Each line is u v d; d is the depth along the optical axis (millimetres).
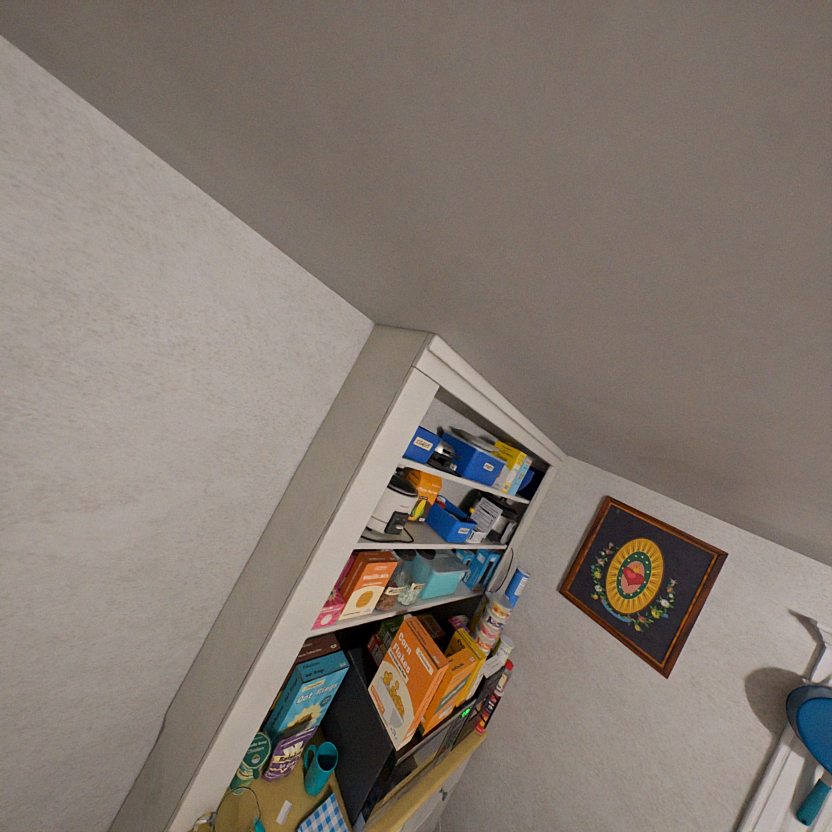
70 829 869
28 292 520
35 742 743
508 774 1376
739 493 721
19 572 626
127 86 392
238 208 613
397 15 172
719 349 294
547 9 141
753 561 1134
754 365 290
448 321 615
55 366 567
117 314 598
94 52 359
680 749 1085
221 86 304
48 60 431
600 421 738
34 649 683
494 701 1425
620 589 1346
